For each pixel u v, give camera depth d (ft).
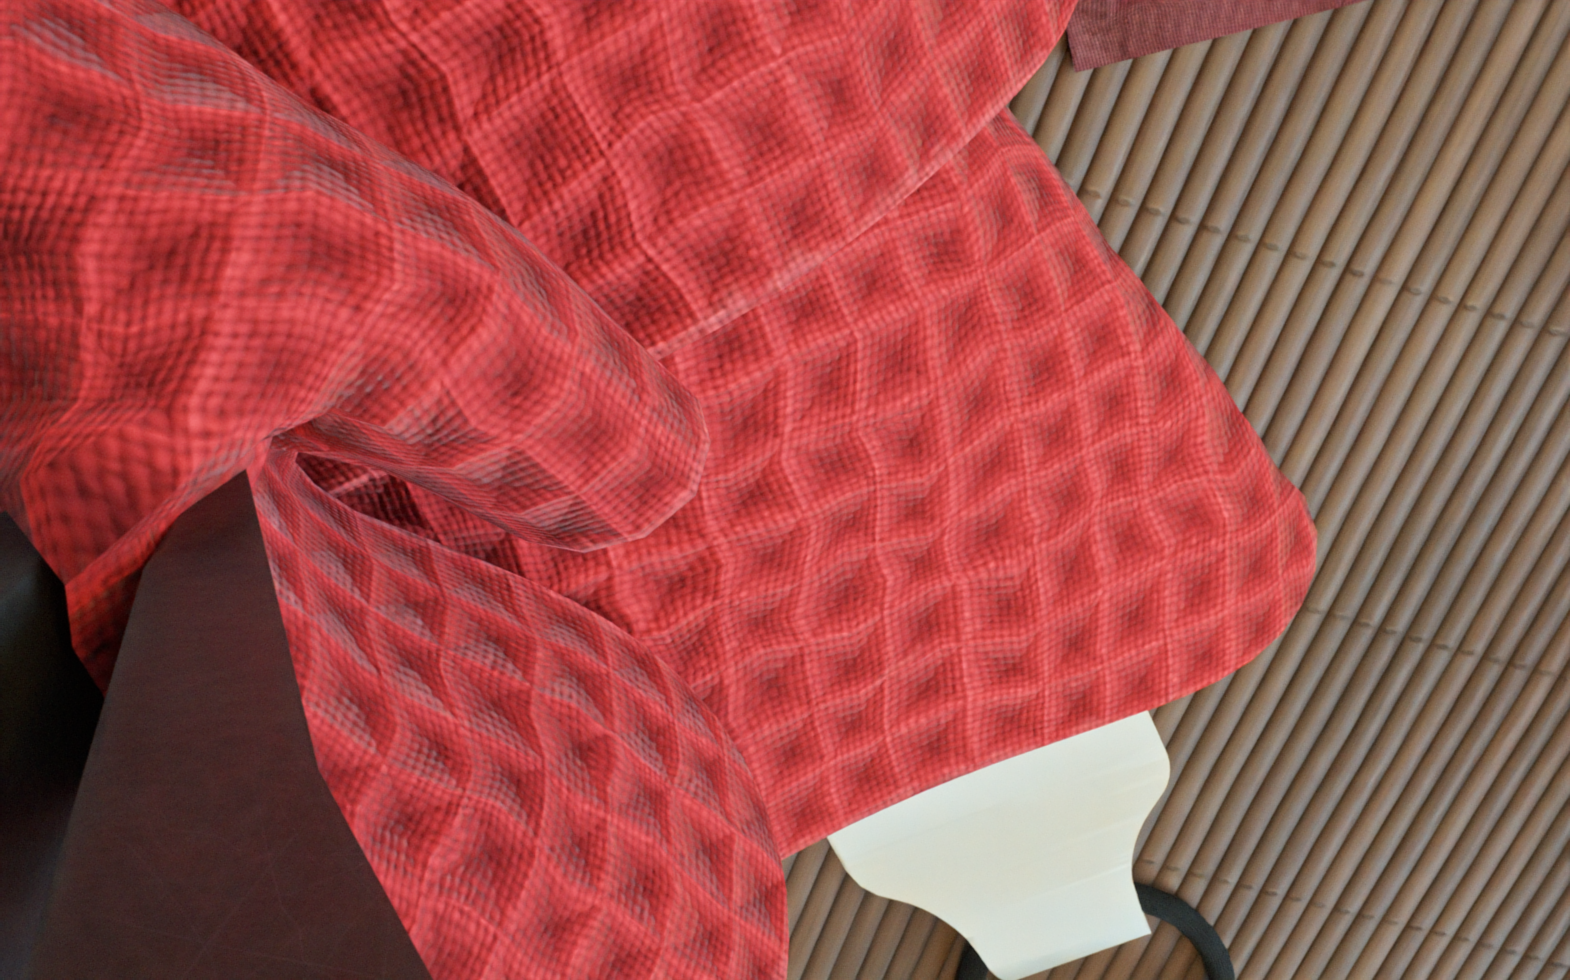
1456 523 0.725
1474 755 0.774
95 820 0.289
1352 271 0.677
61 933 0.265
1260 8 0.629
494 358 0.409
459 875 0.452
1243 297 0.680
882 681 0.622
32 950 0.262
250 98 0.402
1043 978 0.821
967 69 0.550
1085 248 0.608
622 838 0.504
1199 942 0.800
